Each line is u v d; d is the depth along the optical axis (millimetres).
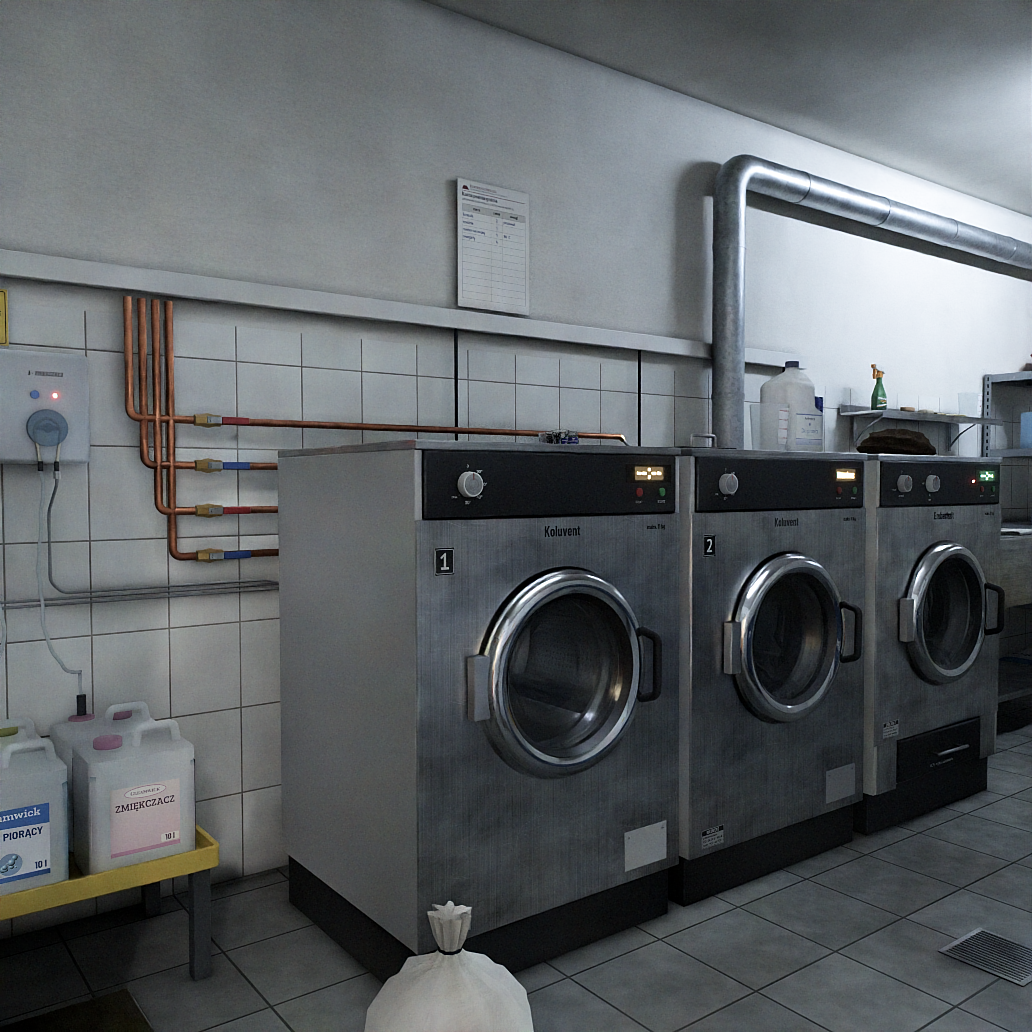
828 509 2821
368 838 2165
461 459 2019
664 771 2429
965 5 3059
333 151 2843
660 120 3664
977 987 2132
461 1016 1462
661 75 3564
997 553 3446
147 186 2523
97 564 2475
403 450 1994
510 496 2101
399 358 3000
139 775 2086
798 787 2771
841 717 2891
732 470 2549
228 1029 1974
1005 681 4478
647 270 3646
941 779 3312
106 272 2422
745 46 3333
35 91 2357
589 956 2272
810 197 4009
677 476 2432
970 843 2983
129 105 2491
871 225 4403
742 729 2611
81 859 2106
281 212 2750
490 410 3219
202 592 2617
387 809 2089
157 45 2529
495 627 2068
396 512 2023
